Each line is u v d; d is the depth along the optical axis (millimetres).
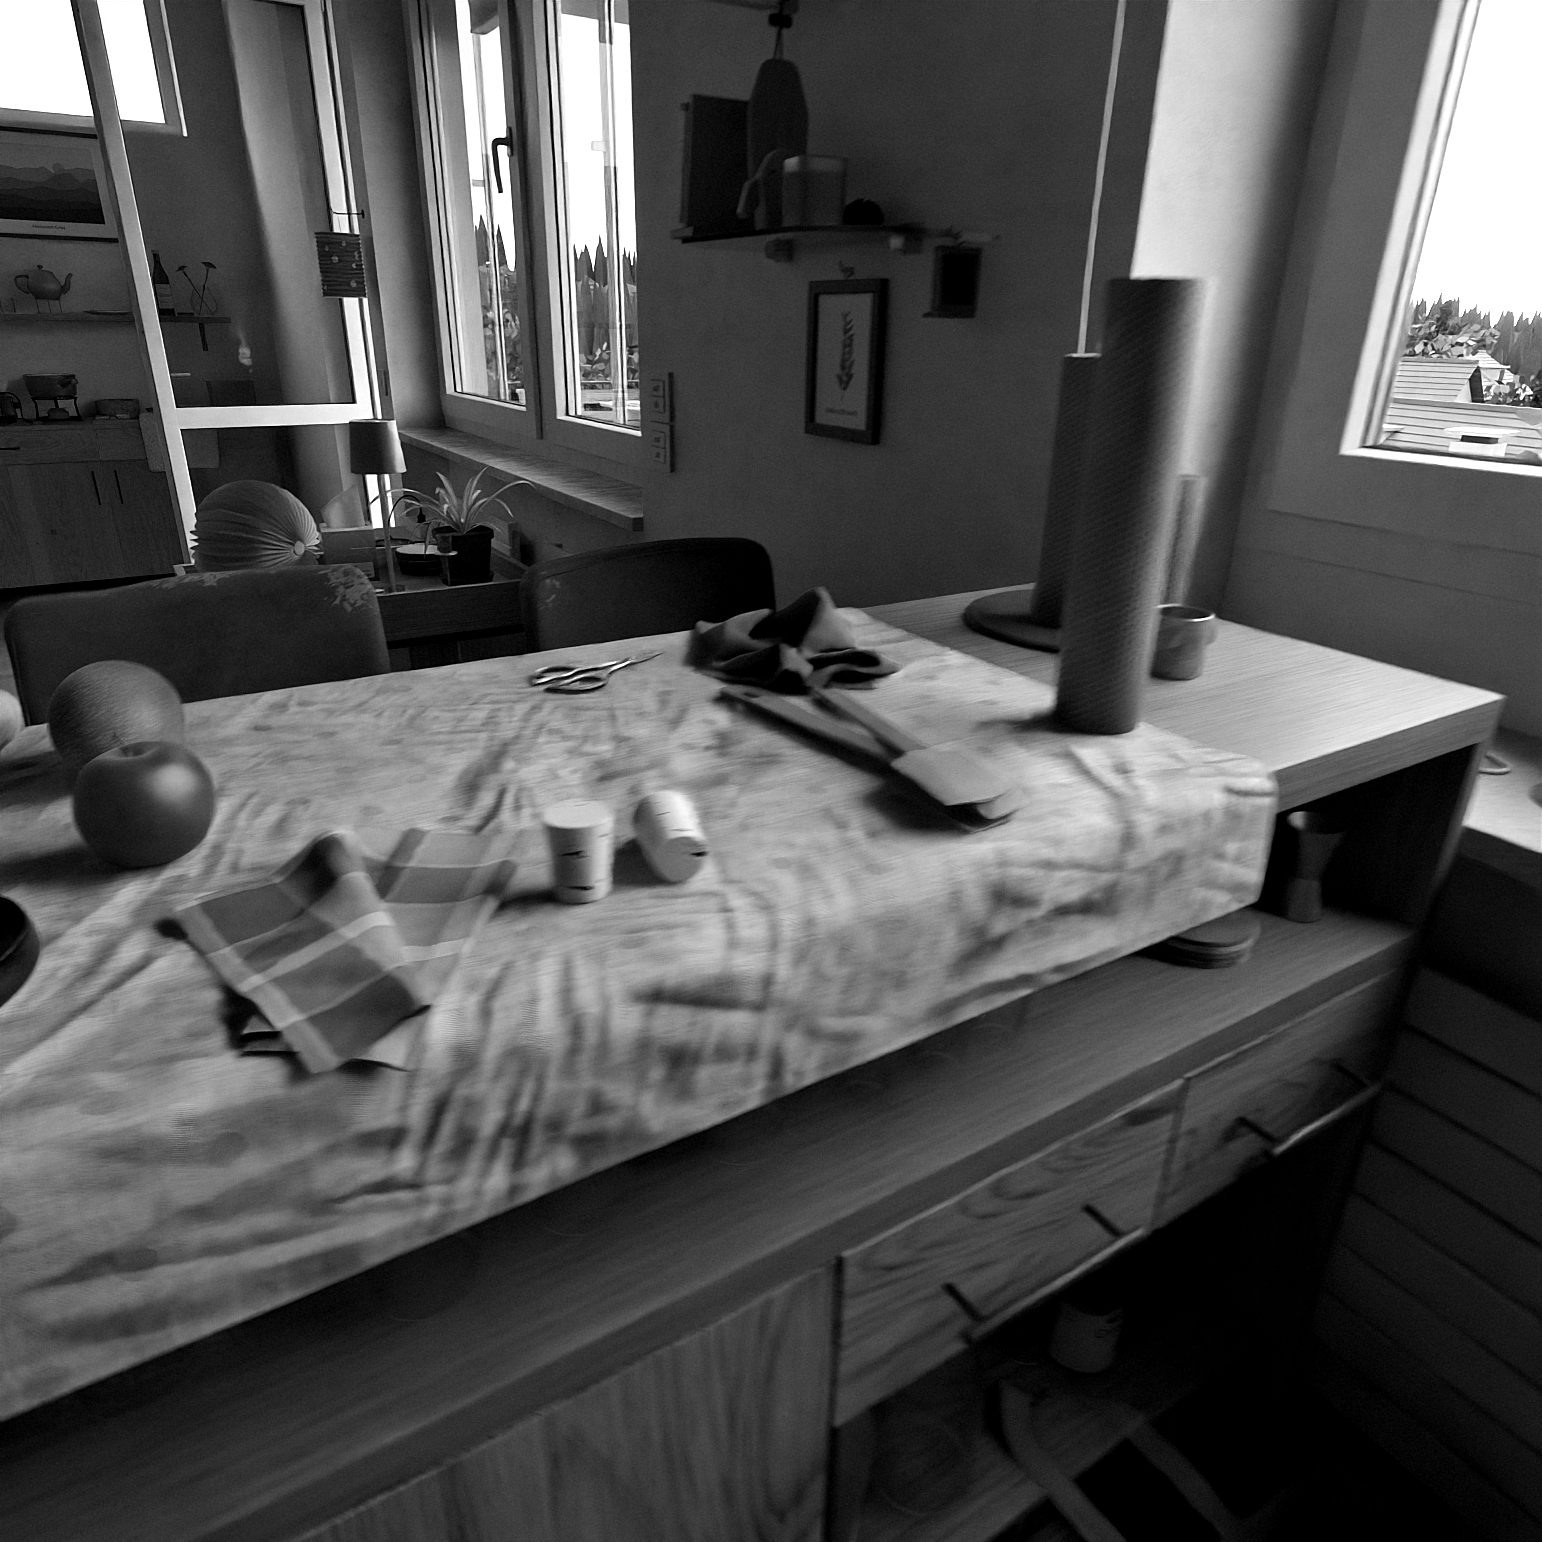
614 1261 557
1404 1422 1147
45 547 5040
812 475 1603
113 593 1232
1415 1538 927
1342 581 1188
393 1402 483
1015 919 561
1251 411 1228
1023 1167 674
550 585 1396
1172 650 828
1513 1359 1030
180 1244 367
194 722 709
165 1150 358
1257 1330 1100
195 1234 369
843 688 800
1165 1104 748
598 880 496
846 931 499
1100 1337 1033
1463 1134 1030
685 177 1414
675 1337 547
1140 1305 1116
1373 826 902
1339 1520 1003
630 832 567
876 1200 600
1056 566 930
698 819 586
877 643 915
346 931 451
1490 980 1067
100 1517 435
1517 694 1058
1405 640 1141
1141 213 1036
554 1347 510
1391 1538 954
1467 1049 1010
